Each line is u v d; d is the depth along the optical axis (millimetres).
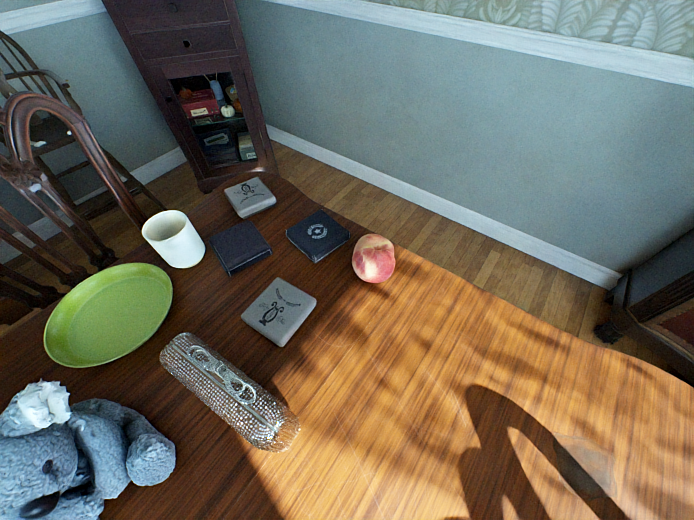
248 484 373
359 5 1248
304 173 2032
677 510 354
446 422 413
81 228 702
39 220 1622
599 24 891
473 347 478
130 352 479
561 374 451
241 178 754
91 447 340
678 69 851
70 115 616
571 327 1323
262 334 482
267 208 682
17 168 593
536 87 1087
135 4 1153
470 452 392
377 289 547
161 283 552
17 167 591
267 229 644
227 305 530
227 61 1392
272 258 595
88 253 730
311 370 459
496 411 421
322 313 518
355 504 360
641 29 849
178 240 515
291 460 388
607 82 965
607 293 1410
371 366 462
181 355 352
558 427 408
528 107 1144
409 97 1409
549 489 367
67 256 1606
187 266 567
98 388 446
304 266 581
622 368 456
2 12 1202
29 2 1244
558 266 1519
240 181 747
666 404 424
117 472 347
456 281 556
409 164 1675
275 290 513
